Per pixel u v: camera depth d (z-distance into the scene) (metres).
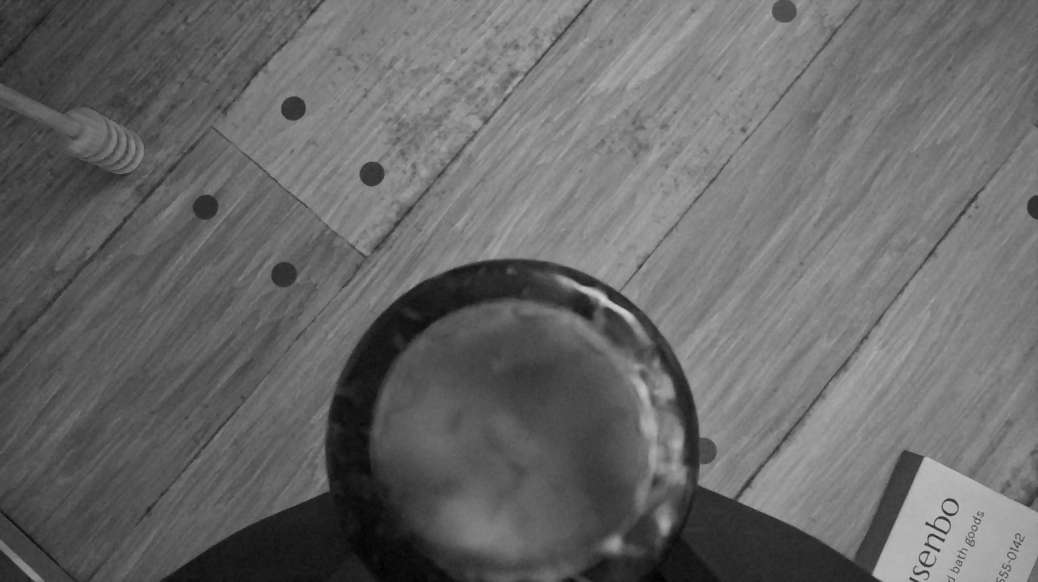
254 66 0.256
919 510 0.225
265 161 0.253
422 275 0.248
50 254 0.250
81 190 0.253
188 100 0.255
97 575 0.239
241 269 0.249
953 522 0.225
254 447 0.243
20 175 0.253
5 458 0.244
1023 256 0.246
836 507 0.239
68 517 0.241
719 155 0.251
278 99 0.255
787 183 0.250
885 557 0.224
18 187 0.253
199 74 0.256
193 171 0.253
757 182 0.250
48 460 0.243
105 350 0.247
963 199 0.248
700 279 0.247
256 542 0.080
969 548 0.224
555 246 0.248
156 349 0.247
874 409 0.242
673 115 0.253
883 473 0.239
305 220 0.251
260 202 0.251
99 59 0.257
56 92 0.256
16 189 0.253
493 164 0.252
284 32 0.257
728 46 0.255
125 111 0.255
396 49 0.256
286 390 0.245
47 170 0.253
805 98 0.253
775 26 0.255
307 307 0.247
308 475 0.242
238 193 0.252
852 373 0.243
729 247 0.248
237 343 0.247
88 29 0.259
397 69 0.256
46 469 0.243
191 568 0.072
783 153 0.251
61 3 0.260
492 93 0.254
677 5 0.257
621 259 0.248
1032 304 0.244
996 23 0.254
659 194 0.250
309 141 0.253
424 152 0.252
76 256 0.250
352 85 0.255
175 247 0.250
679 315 0.246
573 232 0.249
